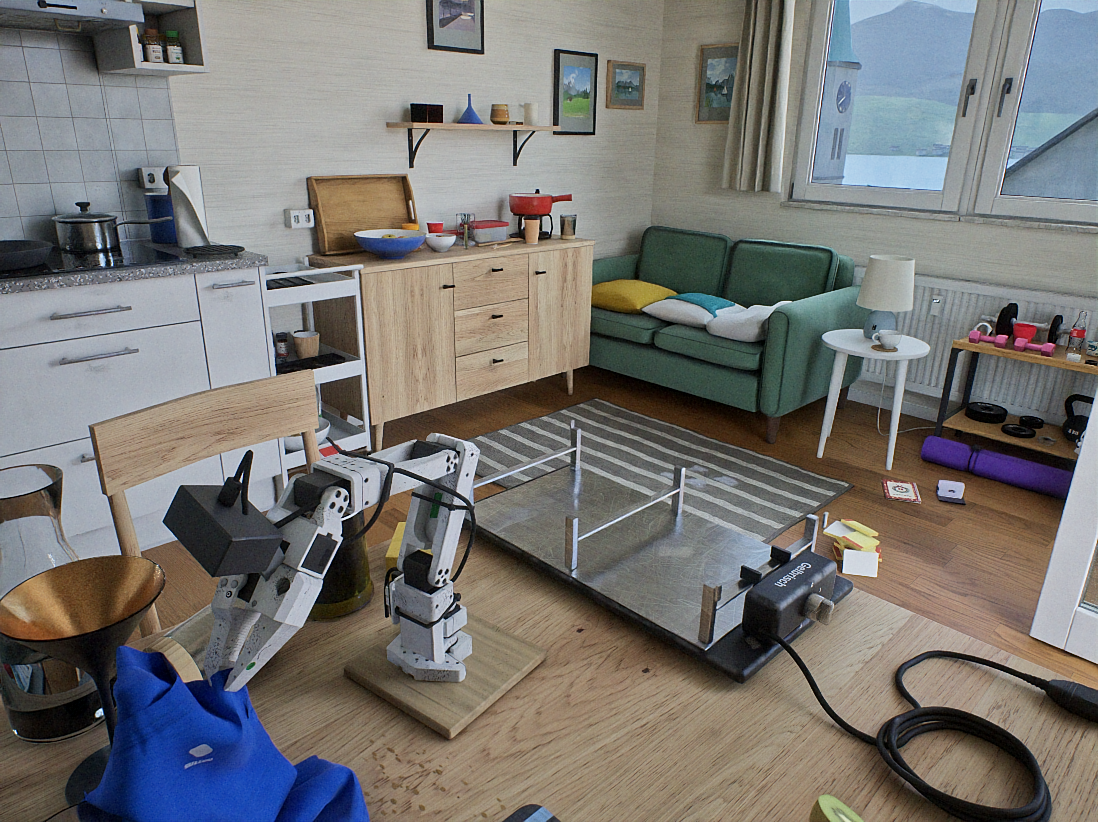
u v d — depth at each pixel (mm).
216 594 591
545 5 3711
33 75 2381
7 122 2366
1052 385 3283
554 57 3824
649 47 4295
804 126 3911
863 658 860
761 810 664
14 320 2021
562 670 832
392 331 3070
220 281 2373
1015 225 3299
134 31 2240
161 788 537
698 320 3579
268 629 579
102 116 2537
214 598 590
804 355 3314
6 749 713
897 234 3683
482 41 3479
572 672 829
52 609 642
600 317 3922
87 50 2462
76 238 2382
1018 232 3323
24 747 715
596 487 1201
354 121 3173
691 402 3952
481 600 952
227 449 1420
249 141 2897
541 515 1110
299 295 2703
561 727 752
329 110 3086
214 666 585
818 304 3338
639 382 4252
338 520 615
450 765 705
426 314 3166
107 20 2108
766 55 3847
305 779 673
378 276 2959
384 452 709
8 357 2033
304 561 587
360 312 2918
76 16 2040
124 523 1267
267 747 643
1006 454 3377
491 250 3376
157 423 1294
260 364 2534
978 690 814
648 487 2972
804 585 858
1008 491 3022
